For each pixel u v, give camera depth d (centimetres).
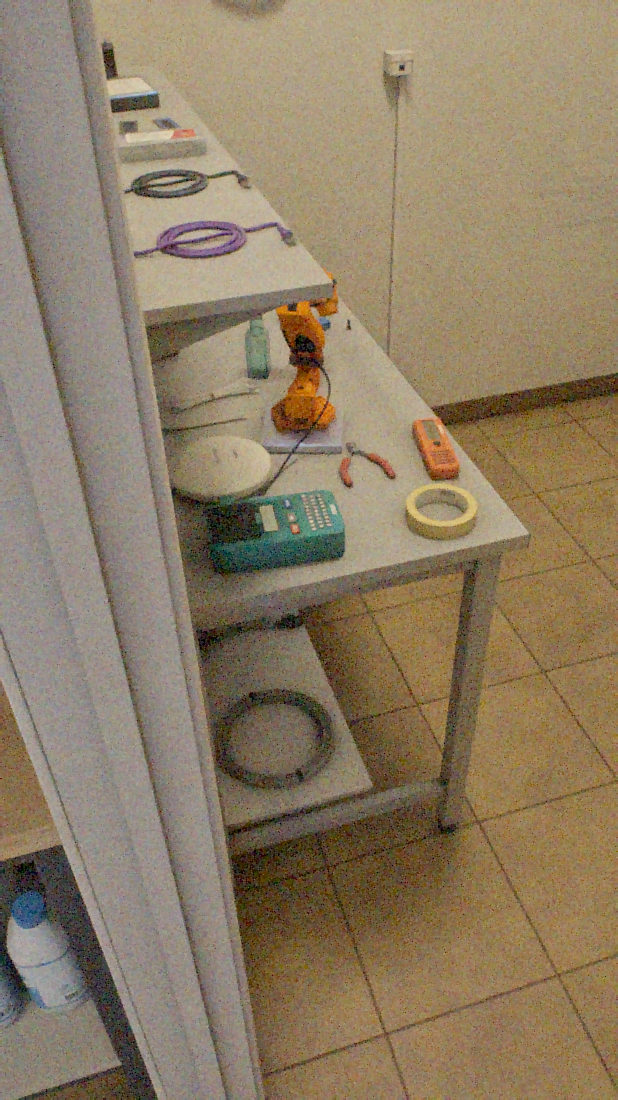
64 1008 130.0
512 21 225.1
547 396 304.5
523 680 211.3
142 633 65.2
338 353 171.6
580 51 234.9
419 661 216.9
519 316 281.6
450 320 274.9
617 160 257.8
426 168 242.3
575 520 258.0
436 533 126.6
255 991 157.1
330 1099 143.6
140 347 51.9
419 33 220.3
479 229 258.5
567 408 305.9
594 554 246.1
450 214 252.8
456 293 269.5
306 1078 146.1
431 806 185.3
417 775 191.3
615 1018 152.1
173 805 79.4
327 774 170.2
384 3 213.7
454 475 138.0
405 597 234.6
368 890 171.2
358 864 175.5
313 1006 154.8
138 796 75.1
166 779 76.8
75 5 40.6
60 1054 126.6
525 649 219.1
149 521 59.1
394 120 231.7
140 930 90.9
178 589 64.4
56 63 41.3
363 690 210.2
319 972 159.3
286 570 122.8
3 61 40.6
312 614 230.5
